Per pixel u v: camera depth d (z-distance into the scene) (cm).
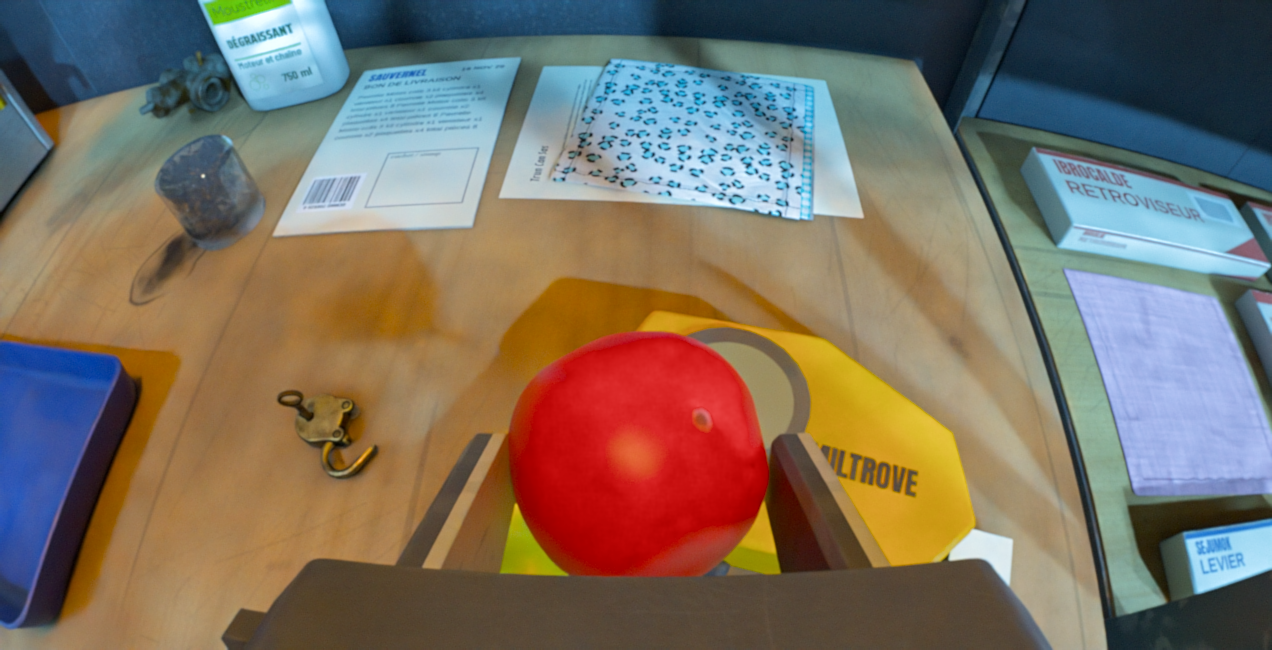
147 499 25.3
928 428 22.6
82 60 47.3
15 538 23.1
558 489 10.8
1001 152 45.5
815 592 6.3
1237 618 15.8
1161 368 32.8
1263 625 14.3
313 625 5.8
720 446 11.1
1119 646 23.1
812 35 46.5
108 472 26.0
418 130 40.5
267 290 32.8
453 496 10.3
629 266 32.9
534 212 35.5
